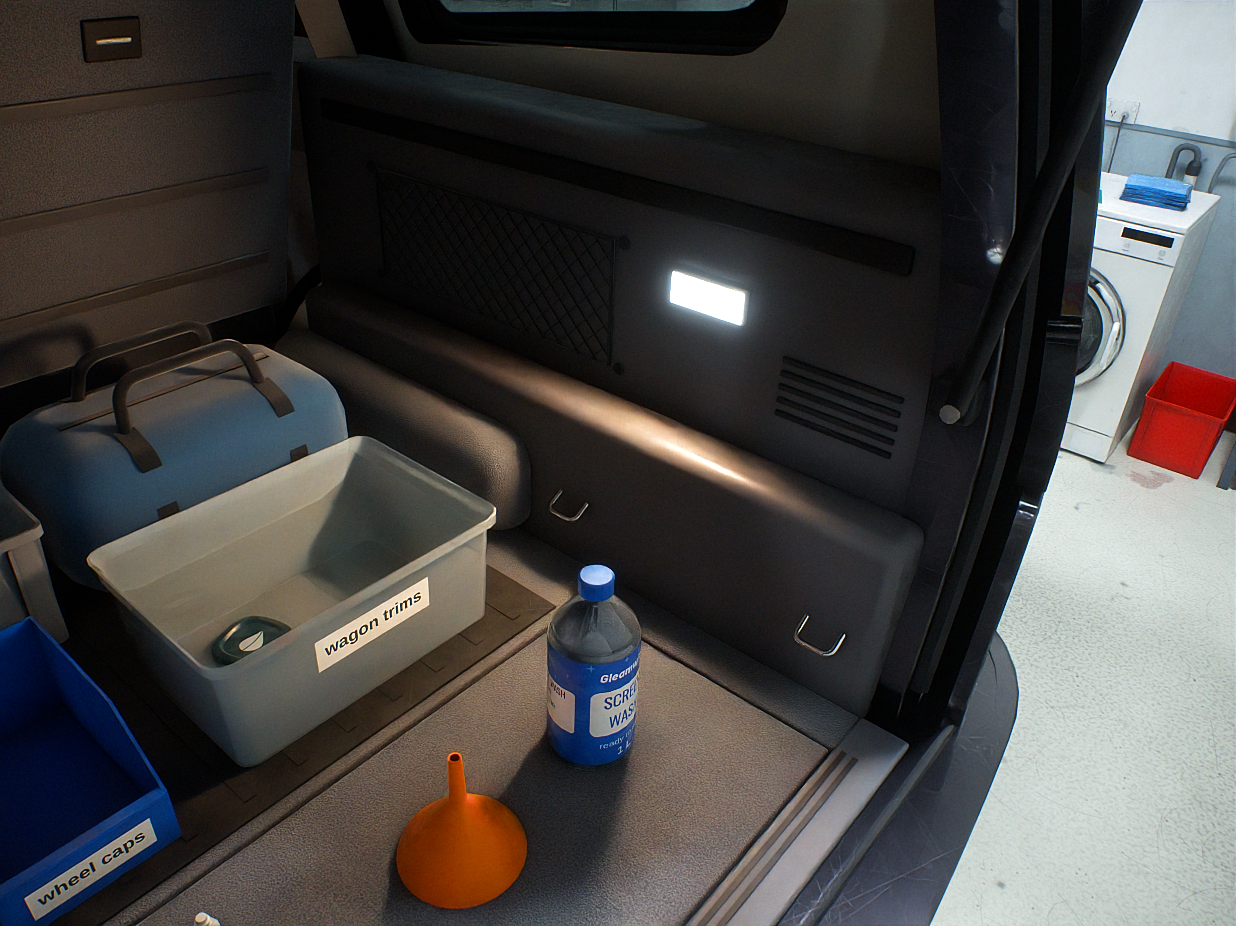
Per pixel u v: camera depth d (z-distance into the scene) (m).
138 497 1.051
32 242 1.150
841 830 0.889
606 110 1.111
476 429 1.219
